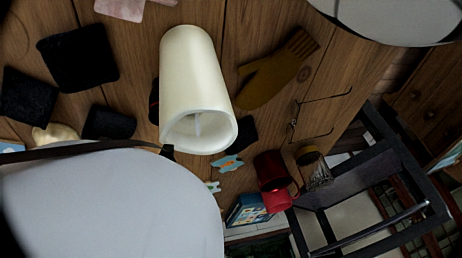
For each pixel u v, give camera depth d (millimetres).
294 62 344
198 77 212
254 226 1591
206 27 291
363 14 135
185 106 186
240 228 1569
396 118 2228
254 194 749
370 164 1097
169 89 208
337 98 476
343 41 362
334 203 1507
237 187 698
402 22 124
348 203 2165
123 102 349
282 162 555
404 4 111
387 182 2316
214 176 607
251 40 322
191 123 243
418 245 1914
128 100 349
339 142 2330
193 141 243
